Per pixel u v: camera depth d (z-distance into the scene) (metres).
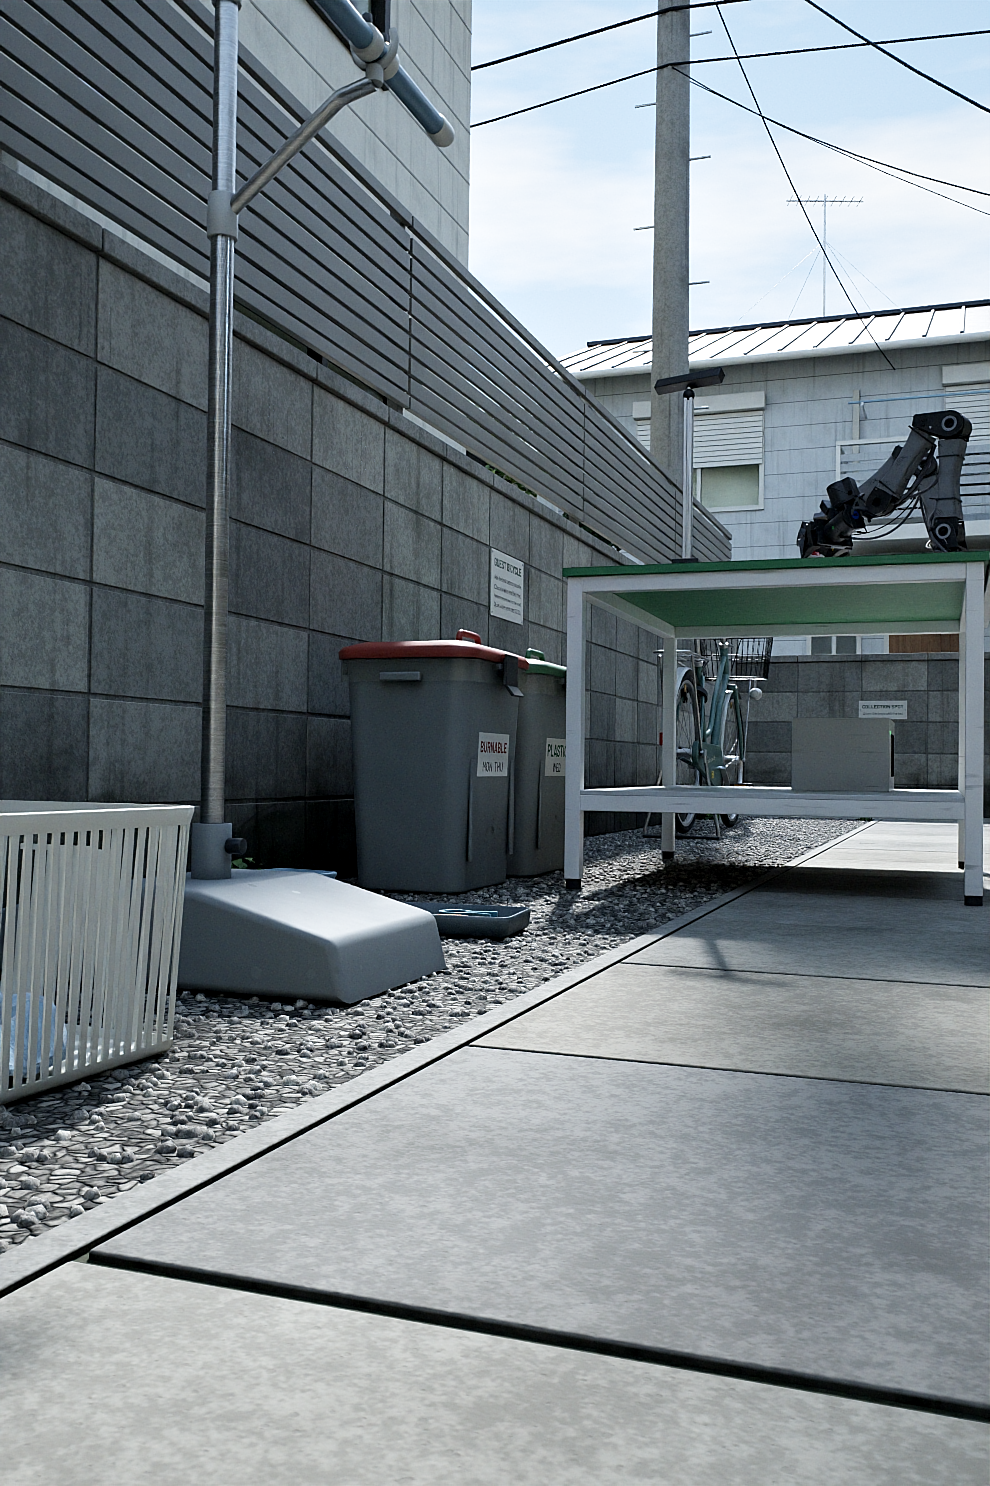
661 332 9.064
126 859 1.171
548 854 3.408
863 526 3.281
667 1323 0.652
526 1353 0.619
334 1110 1.046
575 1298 0.681
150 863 1.203
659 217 9.103
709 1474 0.514
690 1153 0.941
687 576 2.942
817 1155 0.940
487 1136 0.977
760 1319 0.658
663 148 9.103
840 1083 1.157
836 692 8.359
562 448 5.031
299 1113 1.034
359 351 3.358
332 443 3.148
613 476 5.752
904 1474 0.516
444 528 3.823
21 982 1.055
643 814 6.170
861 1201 0.841
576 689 3.022
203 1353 0.614
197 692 2.603
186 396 2.561
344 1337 0.633
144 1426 0.546
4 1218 0.801
